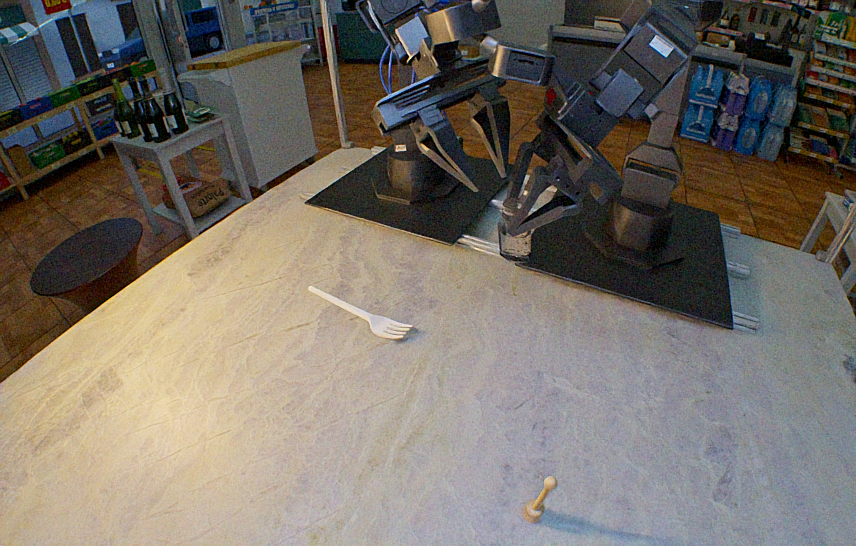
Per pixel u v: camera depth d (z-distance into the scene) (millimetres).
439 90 387
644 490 373
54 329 1502
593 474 397
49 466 381
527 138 3046
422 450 437
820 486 330
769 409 426
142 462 406
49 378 499
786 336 520
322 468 418
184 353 557
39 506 336
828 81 2312
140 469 398
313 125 3555
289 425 464
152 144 1566
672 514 345
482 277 683
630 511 356
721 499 347
